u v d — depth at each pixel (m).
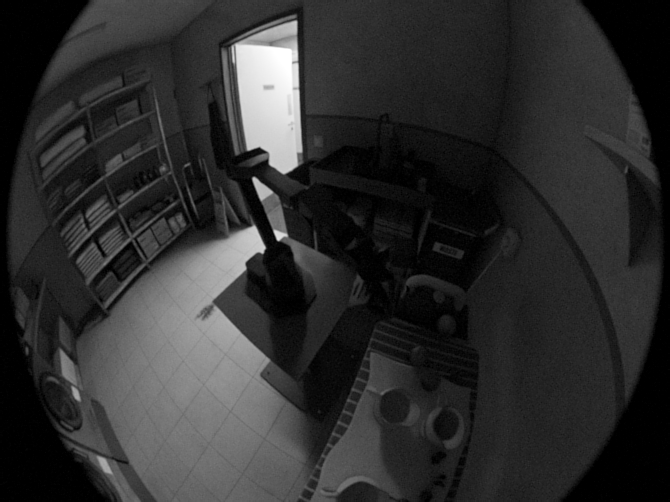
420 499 0.186
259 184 2.295
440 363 0.453
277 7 0.839
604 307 0.102
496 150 0.840
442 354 0.472
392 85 0.972
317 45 0.973
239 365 1.184
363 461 0.284
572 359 0.152
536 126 0.415
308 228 1.220
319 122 1.318
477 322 0.721
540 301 0.341
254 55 1.485
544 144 0.378
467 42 0.610
